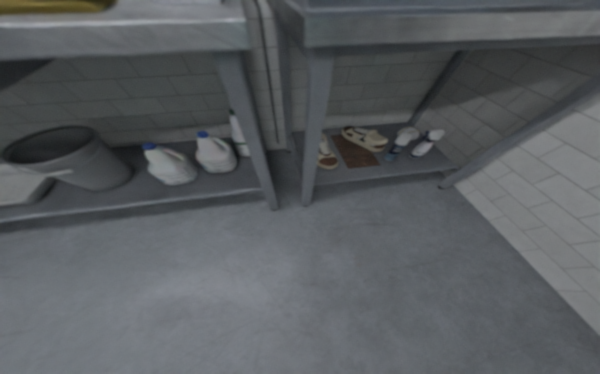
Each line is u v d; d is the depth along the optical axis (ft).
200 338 2.268
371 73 3.096
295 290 2.599
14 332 2.291
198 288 2.606
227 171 3.126
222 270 2.756
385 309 2.467
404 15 0.923
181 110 3.176
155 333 2.295
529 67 2.425
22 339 2.250
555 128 2.315
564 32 1.119
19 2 0.864
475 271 2.772
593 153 2.080
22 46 0.811
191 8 0.993
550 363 2.150
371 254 2.918
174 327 2.333
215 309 2.454
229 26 0.856
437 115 3.842
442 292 2.596
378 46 1.157
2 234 3.082
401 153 3.492
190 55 2.480
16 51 0.822
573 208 2.305
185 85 2.816
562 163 2.317
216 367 2.110
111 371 2.084
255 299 2.528
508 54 2.596
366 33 0.965
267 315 2.417
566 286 2.506
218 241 3.033
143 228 3.166
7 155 2.239
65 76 2.478
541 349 2.226
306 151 1.978
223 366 2.116
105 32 0.811
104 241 3.019
